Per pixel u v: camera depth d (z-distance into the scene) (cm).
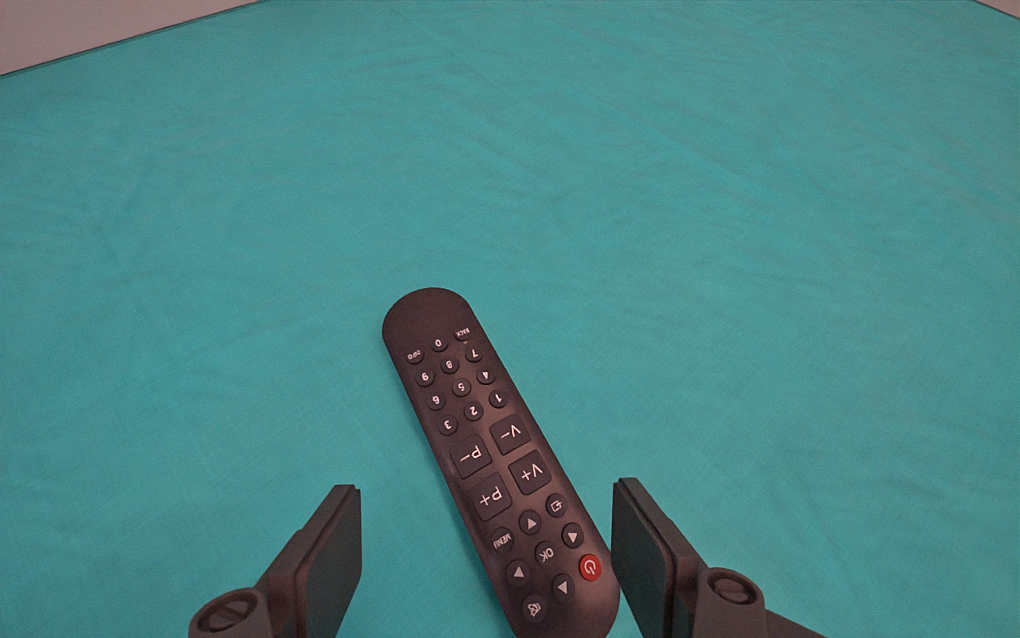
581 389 22.5
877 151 34.5
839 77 39.7
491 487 17.7
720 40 41.6
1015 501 21.1
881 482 21.2
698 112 35.5
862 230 29.9
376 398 21.5
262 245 25.7
